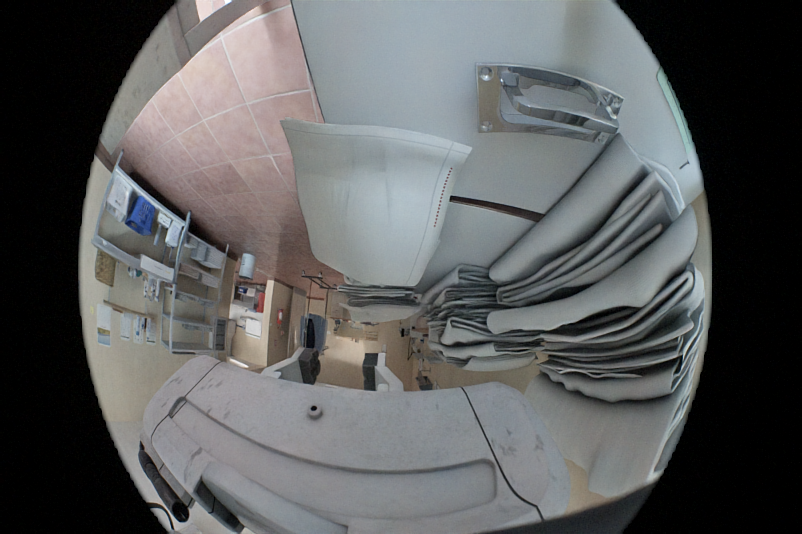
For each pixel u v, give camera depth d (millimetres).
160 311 1337
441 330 790
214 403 53
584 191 148
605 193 118
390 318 910
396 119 158
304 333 3730
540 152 156
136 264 686
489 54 87
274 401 67
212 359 80
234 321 6199
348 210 236
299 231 2215
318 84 120
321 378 6022
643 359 69
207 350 2045
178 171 900
